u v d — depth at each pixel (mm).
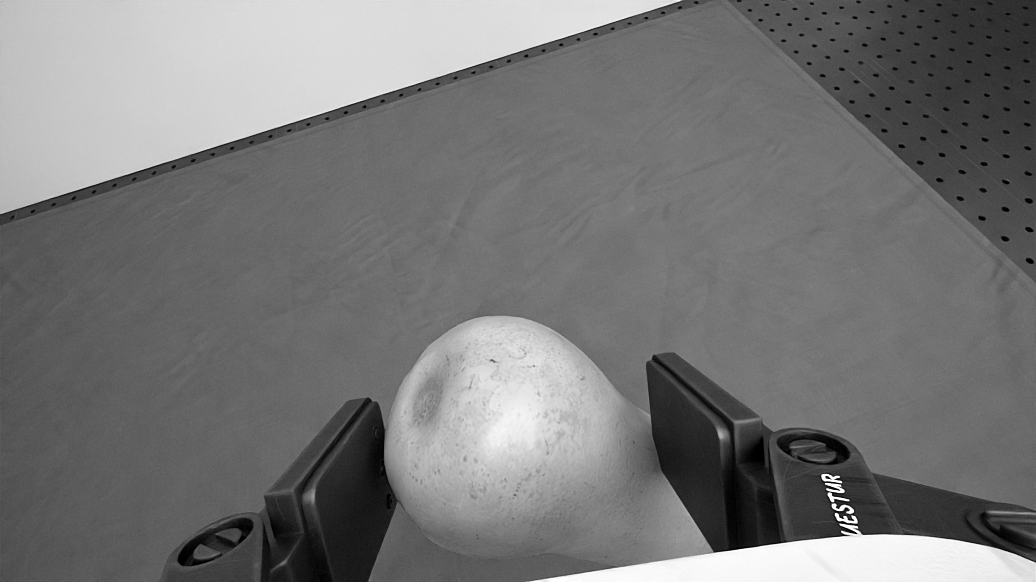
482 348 91
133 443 363
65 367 406
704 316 364
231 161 519
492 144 487
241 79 479
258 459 346
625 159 456
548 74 534
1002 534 50
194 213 484
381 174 483
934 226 382
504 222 433
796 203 408
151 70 443
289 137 529
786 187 418
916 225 384
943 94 454
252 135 539
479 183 461
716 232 402
